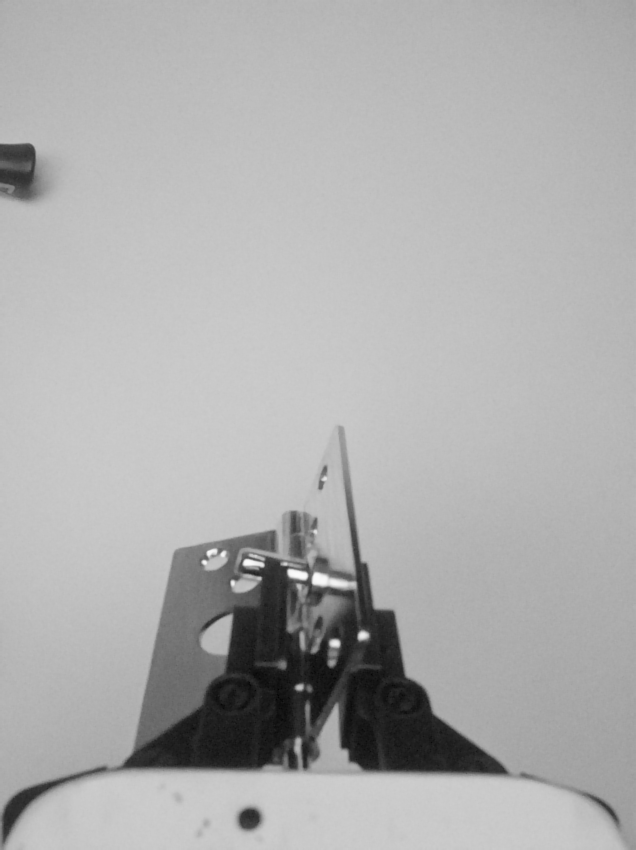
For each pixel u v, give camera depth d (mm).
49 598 490
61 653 489
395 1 552
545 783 115
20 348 497
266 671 150
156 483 505
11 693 483
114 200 512
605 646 546
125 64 519
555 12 571
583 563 547
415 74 551
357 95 543
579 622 544
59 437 497
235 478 513
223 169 525
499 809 109
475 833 105
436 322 541
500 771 137
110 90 516
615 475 555
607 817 112
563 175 564
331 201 535
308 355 526
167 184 518
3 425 492
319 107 538
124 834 102
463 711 527
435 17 556
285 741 166
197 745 133
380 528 526
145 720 188
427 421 536
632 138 574
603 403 557
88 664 491
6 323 496
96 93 515
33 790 130
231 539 246
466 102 555
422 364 538
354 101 542
